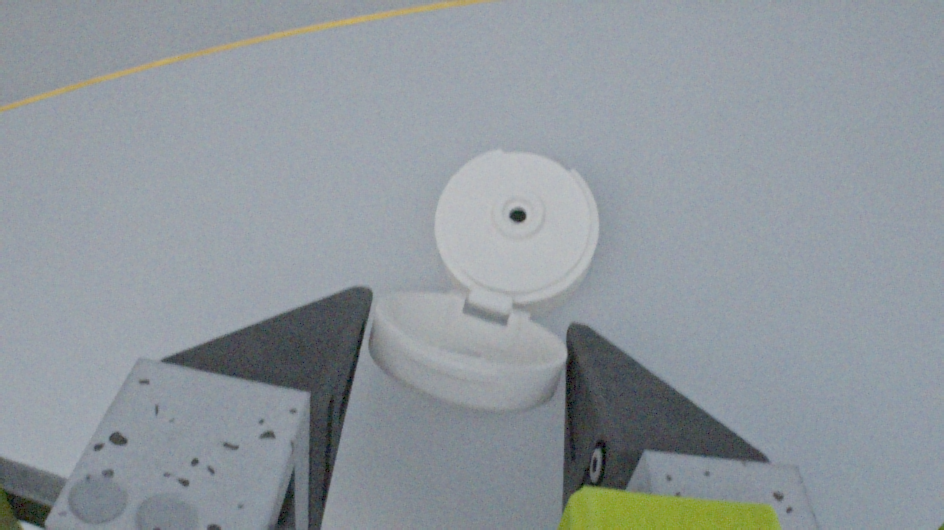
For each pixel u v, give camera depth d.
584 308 0.176
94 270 0.185
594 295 0.177
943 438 0.161
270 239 0.185
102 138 0.197
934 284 0.173
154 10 0.179
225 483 0.069
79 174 0.194
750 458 0.101
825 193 0.182
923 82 0.191
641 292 0.177
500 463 0.166
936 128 0.186
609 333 0.174
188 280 0.183
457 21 0.201
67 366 0.177
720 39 0.196
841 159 0.185
